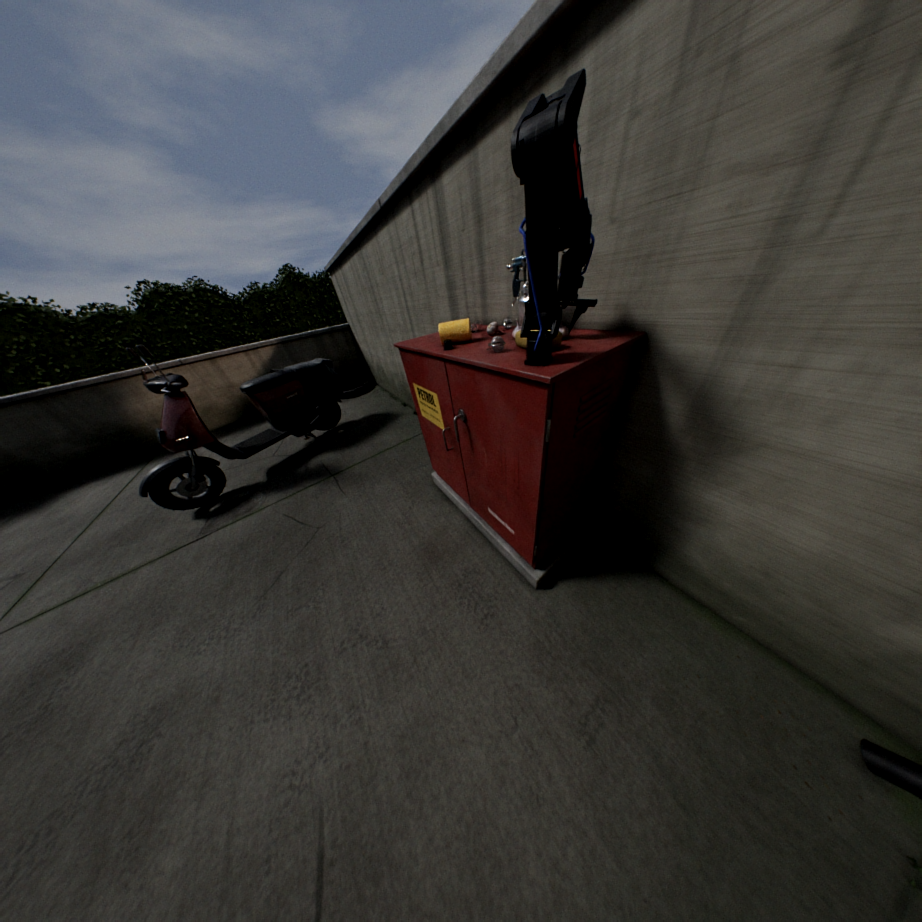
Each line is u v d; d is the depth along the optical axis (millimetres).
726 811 562
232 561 1400
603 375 646
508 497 890
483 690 806
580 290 783
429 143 947
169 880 582
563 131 311
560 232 531
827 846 509
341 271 2883
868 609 556
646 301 654
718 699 711
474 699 791
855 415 459
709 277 539
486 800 624
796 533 606
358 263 2305
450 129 847
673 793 593
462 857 562
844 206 380
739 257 491
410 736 739
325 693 852
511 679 820
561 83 590
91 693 937
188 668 970
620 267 667
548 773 647
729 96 418
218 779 712
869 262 384
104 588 1356
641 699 736
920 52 297
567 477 800
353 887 548
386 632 992
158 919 542
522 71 641
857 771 577
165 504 1678
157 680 947
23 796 728
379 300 2283
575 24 526
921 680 533
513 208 839
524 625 947
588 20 508
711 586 855
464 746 708
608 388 701
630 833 557
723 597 836
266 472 2189
